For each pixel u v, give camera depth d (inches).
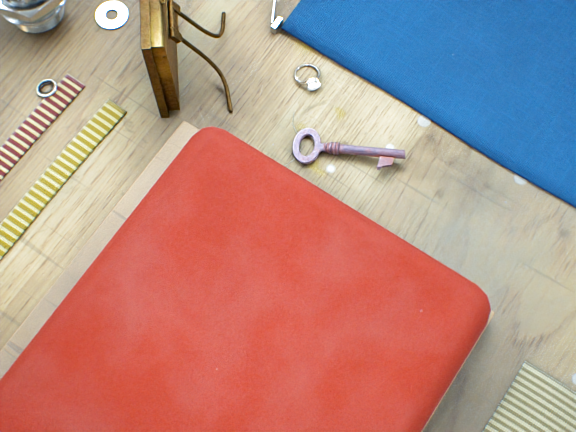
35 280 25.50
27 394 21.63
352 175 26.62
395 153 26.30
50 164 26.70
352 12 28.24
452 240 25.91
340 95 27.55
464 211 26.22
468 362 24.67
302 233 23.06
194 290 22.54
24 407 21.52
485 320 22.63
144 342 22.08
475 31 28.24
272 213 23.25
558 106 27.30
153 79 25.08
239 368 21.85
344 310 22.35
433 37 28.11
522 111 27.22
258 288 22.55
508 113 27.20
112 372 21.82
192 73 27.82
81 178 26.59
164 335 22.14
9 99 27.52
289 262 22.79
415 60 27.83
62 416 21.45
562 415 24.08
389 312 22.33
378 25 28.11
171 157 25.88
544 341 24.87
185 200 23.38
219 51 28.09
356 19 28.16
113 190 26.46
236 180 23.58
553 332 24.96
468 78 27.63
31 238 25.94
